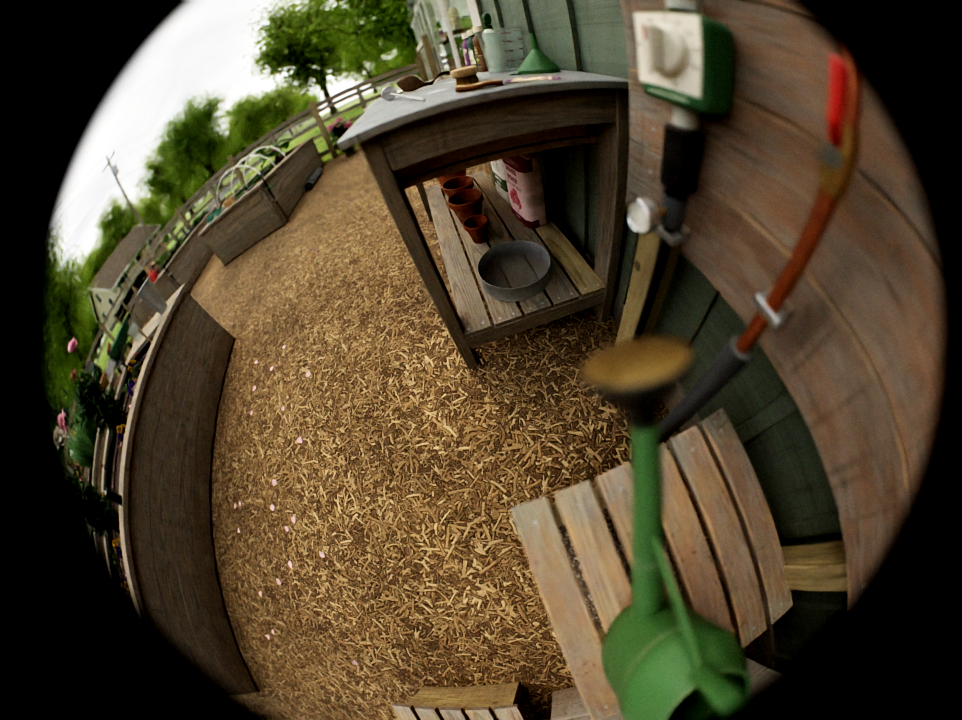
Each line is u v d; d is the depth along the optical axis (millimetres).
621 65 424
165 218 32563
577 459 821
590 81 387
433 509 798
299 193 2970
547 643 474
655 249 509
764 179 191
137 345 930
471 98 385
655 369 155
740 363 290
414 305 1329
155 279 2041
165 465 632
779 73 85
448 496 819
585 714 182
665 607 214
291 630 474
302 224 2357
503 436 910
